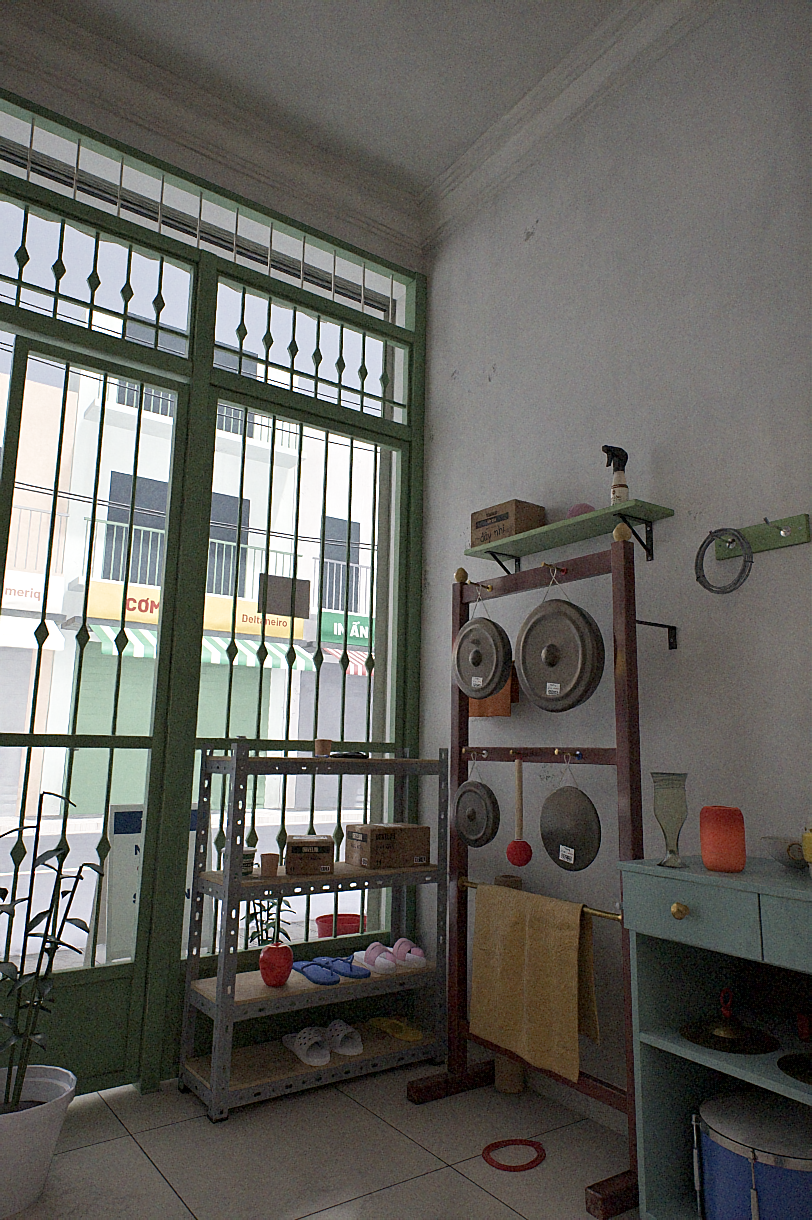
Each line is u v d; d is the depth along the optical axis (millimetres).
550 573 2401
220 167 3065
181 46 2740
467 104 2947
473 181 3242
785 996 1905
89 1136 2174
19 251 2593
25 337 2556
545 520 2757
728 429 2214
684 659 2240
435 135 3093
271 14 2616
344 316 3266
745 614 2106
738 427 2189
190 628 2716
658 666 2308
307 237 3242
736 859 1705
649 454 2425
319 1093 2453
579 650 2194
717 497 2216
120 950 3387
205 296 2912
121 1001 2480
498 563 2792
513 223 3096
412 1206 1862
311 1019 2825
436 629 3191
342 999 2520
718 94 2383
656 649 2320
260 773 2460
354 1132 2209
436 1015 2706
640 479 2442
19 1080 1916
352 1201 1878
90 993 2434
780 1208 1538
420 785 3157
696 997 1901
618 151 2685
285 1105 2368
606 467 2559
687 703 2216
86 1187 1928
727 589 2157
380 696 3534
